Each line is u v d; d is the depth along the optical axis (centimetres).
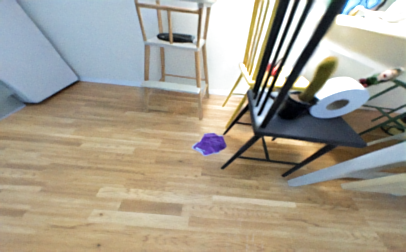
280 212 67.0
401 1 40.9
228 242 57.1
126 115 108.3
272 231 61.1
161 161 81.6
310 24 87.7
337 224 65.3
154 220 60.4
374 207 72.6
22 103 104.4
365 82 43.6
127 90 134.7
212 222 61.7
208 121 111.4
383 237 63.1
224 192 71.7
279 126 45.3
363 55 50.8
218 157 87.1
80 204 62.3
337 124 48.9
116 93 129.3
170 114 113.8
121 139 90.9
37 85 101.9
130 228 57.7
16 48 87.7
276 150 95.3
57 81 115.2
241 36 96.3
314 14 72.4
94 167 75.5
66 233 54.8
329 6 17.8
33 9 91.1
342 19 56.1
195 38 80.4
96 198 64.6
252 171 81.9
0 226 54.6
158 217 61.3
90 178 71.0
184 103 126.9
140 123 103.2
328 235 61.8
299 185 73.4
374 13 55.9
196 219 62.0
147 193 68.1
